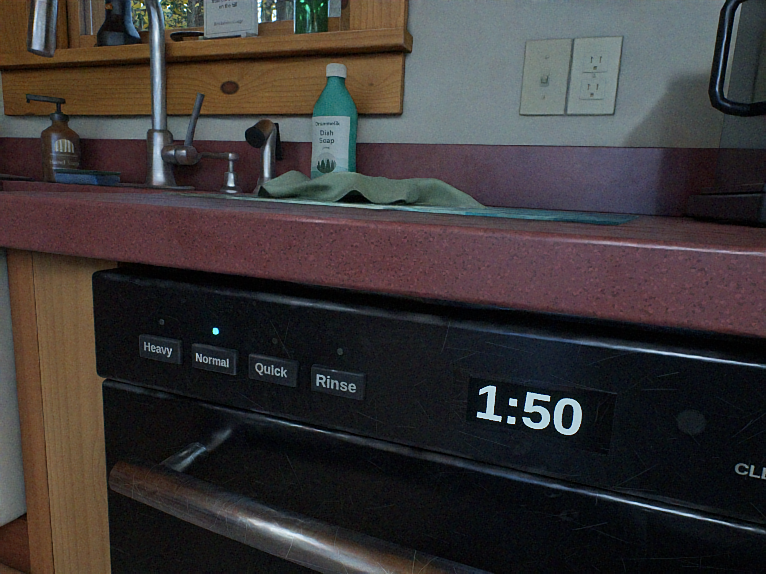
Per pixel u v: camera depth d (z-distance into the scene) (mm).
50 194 394
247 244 290
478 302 250
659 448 241
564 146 795
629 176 769
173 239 307
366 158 909
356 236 266
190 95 1018
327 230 271
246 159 994
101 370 361
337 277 273
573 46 784
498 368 262
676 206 754
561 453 257
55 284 404
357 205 431
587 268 229
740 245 211
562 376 252
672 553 250
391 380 284
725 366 227
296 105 942
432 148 866
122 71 1067
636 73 765
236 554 348
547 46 795
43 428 435
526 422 261
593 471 253
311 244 276
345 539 253
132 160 1091
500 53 826
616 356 242
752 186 450
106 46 1033
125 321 347
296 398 308
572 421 252
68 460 430
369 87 889
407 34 838
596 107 784
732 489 233
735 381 226
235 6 964
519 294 241
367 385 290
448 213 392
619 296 226
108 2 1046
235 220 290
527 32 808
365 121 922
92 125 1142
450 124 870
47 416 431
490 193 844
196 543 360
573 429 253
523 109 820
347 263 270
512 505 275
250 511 272
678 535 248
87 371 406
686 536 246
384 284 264
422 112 884
